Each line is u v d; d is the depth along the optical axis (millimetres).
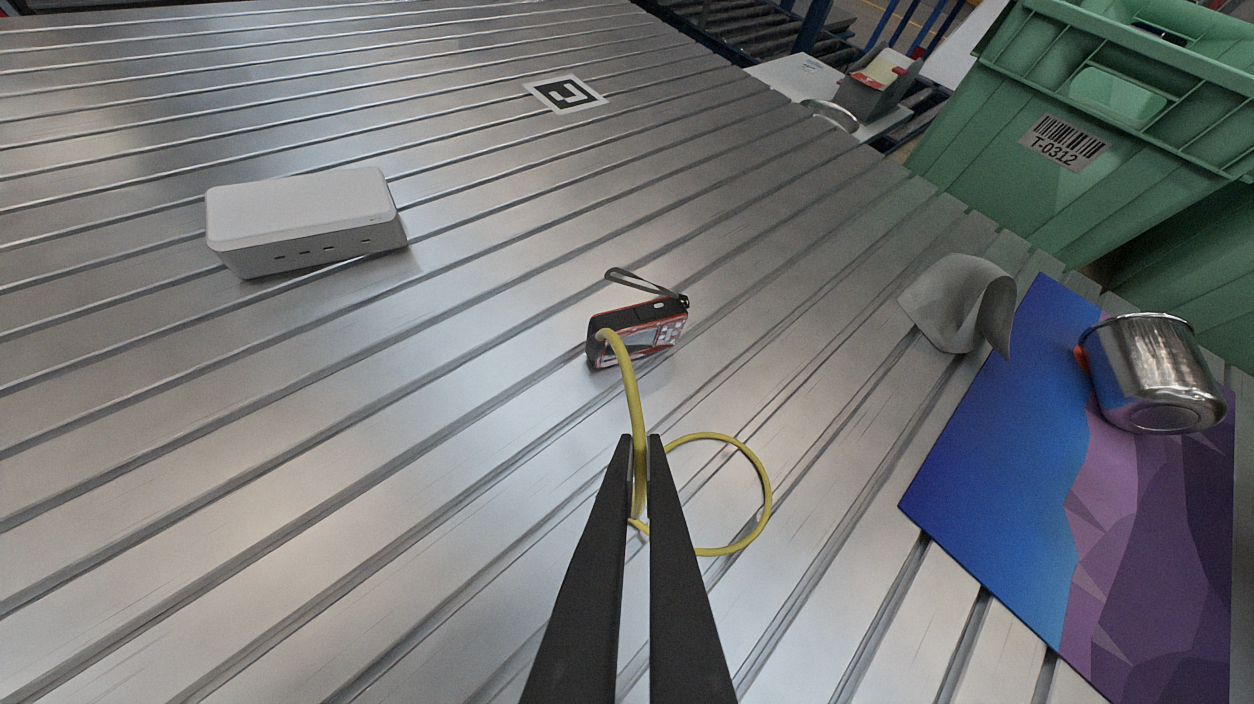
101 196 371
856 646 269
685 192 525
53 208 355
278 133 459
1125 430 415
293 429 287
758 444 340
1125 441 407
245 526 251
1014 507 344
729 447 348
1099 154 603
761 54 1671
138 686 206
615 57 723
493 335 357
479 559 262
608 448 317
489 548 266
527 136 537
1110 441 404
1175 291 621
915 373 415
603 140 563
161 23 543
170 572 233
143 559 234
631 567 273
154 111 446
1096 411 424
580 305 392
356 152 463
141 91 460
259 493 262
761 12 1946
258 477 277
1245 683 297
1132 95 886
